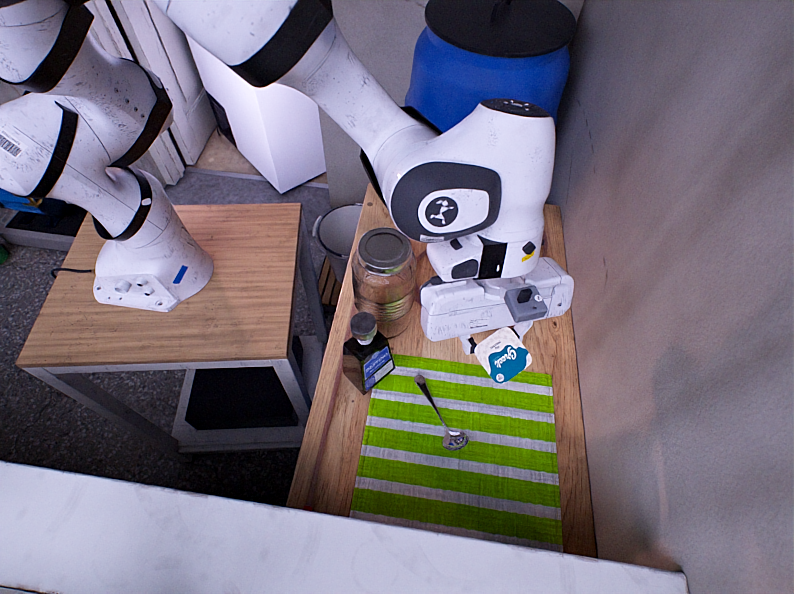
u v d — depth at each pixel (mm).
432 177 394
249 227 935
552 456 711
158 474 1369
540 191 427
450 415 745
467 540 457
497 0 875
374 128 475
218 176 2146
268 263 881
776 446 362
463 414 746
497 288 526
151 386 1531
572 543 642
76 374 851
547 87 908
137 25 1656
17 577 428
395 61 1269
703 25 549
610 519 614
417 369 791
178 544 448
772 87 419
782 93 406
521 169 407
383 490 675
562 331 846
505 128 390
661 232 582
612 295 703
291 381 867
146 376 1551
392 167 430
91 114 544
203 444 1279
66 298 821
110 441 1421
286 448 1301
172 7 298
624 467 596
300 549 448
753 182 427
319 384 771
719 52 509
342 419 737
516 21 900
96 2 1485
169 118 627
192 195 2067
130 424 1039
